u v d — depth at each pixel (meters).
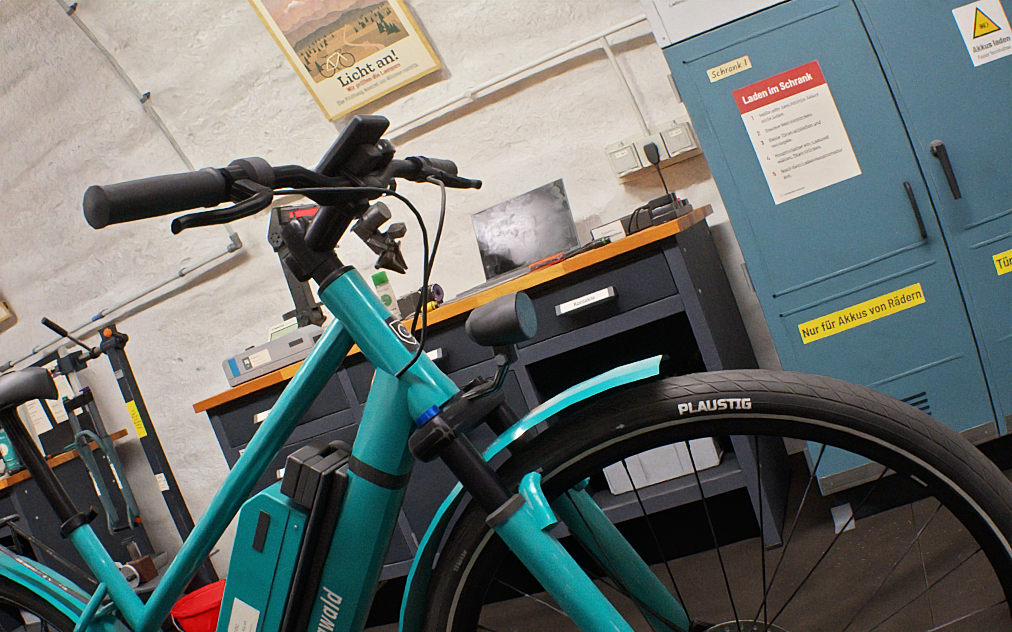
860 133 1.922
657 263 2.178
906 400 1.991
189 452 3.706
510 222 2.860
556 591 0.861
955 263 1.899
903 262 1.941
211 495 3.707
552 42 2.741
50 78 2.978
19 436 1.179
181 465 3.743
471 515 0.945
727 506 2.665
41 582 1.219
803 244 2.013
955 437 0.778
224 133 3.096
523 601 2.547
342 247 3.230
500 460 2.406
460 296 2.553
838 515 2.159
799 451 2.887
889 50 1.863
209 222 0.680
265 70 2.932
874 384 2.010
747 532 2.392
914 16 1.827
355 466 0.975
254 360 2.704
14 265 3.565
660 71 2.736
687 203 2.479
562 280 2.263
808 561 2.040
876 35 1.866
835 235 1.984
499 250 2.870
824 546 2.082
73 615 1.188
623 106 2.803
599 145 2.863
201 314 3.485
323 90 2.904
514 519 0.864
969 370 1.928
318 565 1.011
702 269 2.350
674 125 2.716
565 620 2.292
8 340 3.801
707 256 2.497
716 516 2.620
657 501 2.284
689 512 2.755
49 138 3.159
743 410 0.829
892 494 2.107
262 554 1.020
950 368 1.943
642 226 2.671
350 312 0.944
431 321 2.369
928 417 0.788
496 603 2.613
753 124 2.000
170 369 3.610
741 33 1.969
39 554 3.100
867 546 1.972
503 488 0.876
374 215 2.612
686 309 2.173
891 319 1.973
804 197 1.993
